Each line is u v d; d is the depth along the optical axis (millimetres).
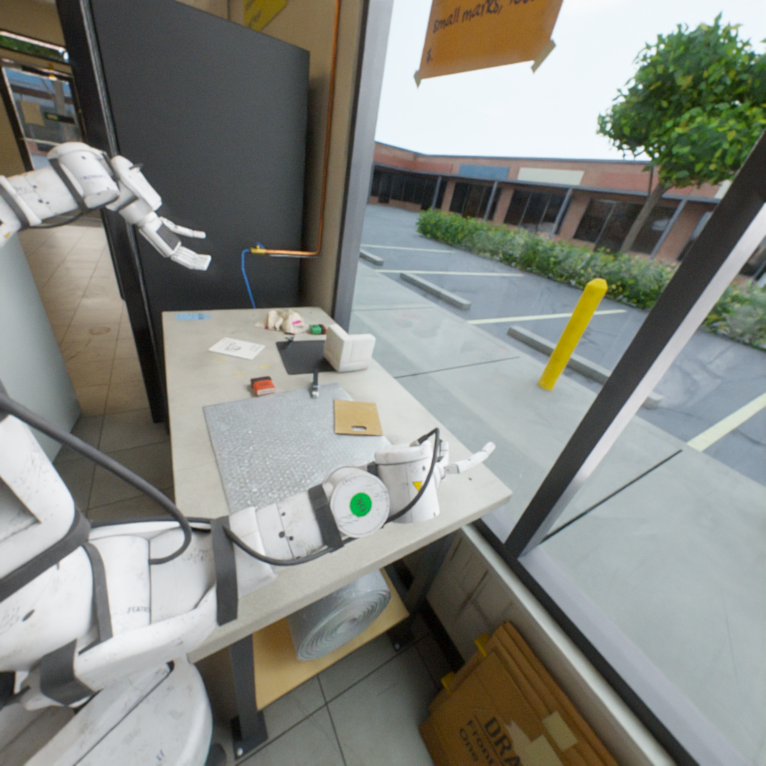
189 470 640
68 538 211
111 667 279
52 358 1550
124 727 616
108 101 1044
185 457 666
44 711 664
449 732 864
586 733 660
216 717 898
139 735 611
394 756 888
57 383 1581
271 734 887
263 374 977
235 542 353
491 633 898
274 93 1225
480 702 813
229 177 1290
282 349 1124
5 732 613
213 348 1056
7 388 1240
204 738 662
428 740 907
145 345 1458
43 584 237
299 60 1211
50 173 631
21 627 229
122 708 616
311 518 386
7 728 613
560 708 694
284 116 1275
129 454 1610
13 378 1276
